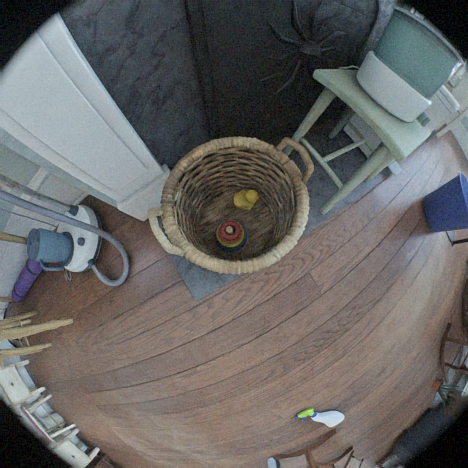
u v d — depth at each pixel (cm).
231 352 51.6
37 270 49.4
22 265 52.0
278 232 52.1
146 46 13.8
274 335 52.6
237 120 43.1
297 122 57.9
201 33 14.9
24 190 24.5
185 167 35.9
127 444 34.4
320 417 40.6
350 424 39.9
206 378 49.4
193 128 39.8
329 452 33.7
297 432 41.7
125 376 48.1
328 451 34.2
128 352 50.6
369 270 56.1
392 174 64.0
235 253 56.5
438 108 17.6
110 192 37.7
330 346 51.2
